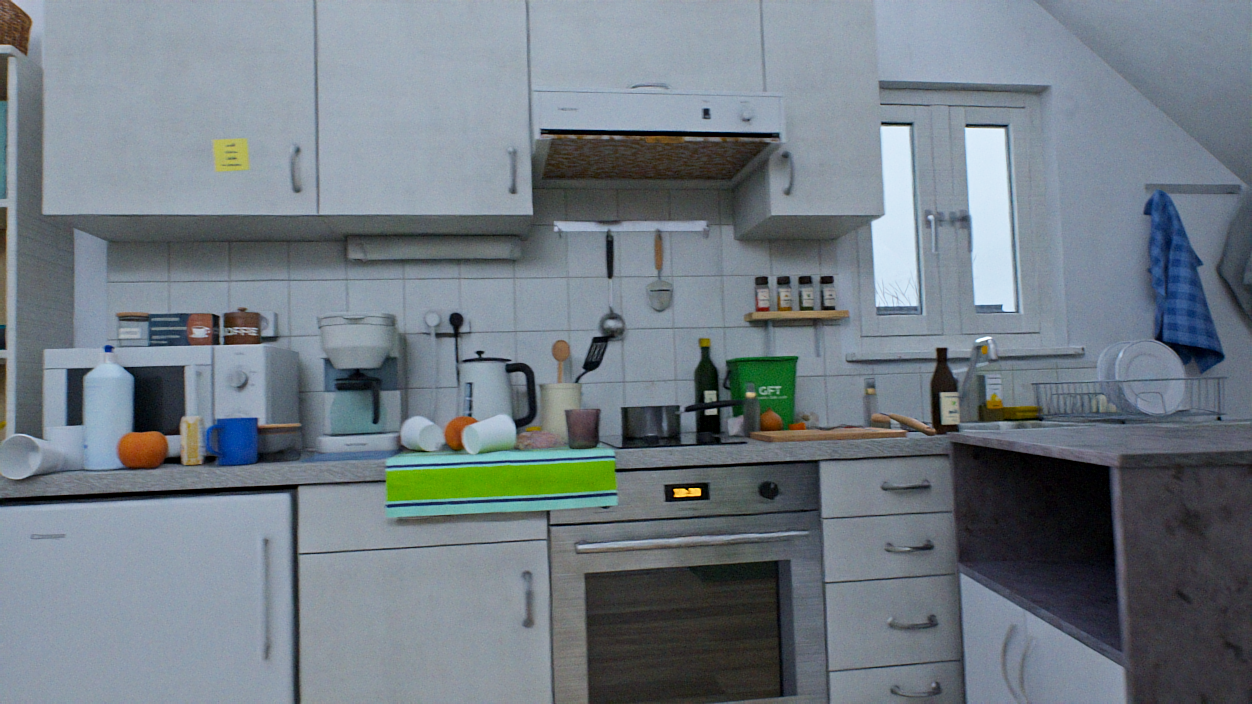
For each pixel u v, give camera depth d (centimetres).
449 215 201.5
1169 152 270.2
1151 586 114.3
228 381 184.7
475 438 179.0
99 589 159.7
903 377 250.7
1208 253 270.3
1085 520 178.4
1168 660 113.7
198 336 189.3
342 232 216.6
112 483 161.1
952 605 188.2
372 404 193.9
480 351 212.2
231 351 185.1
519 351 233.5
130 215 190.5
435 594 171.1
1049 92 266.2
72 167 188.4
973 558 178.9
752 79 214.7
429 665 170.1
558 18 207.7
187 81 193.3
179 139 192.3
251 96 195.3
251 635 163.4
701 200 244.2
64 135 188.5
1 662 156.4
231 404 184.5
